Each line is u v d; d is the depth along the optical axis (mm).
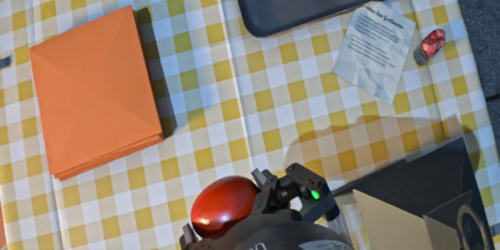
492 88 1429
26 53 668
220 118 655
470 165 451
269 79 663
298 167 355
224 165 646
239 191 386
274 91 661
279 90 661
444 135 653
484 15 1465
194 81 662
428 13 679
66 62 629
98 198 639
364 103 659
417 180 436
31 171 643
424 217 388
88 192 640
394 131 654
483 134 652
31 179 642
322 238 218
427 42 634
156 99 659
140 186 641
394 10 679
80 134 615
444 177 429
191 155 648
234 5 678
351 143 651
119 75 626
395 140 652
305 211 314
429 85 664
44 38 671
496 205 638
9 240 627
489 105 1421
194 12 677
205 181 643
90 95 622
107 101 621
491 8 1469
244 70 665
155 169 645
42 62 629
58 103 620
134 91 623
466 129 655
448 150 450
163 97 659
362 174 645
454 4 680
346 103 659
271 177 365
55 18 676
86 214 636
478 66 1439
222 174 644
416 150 650
